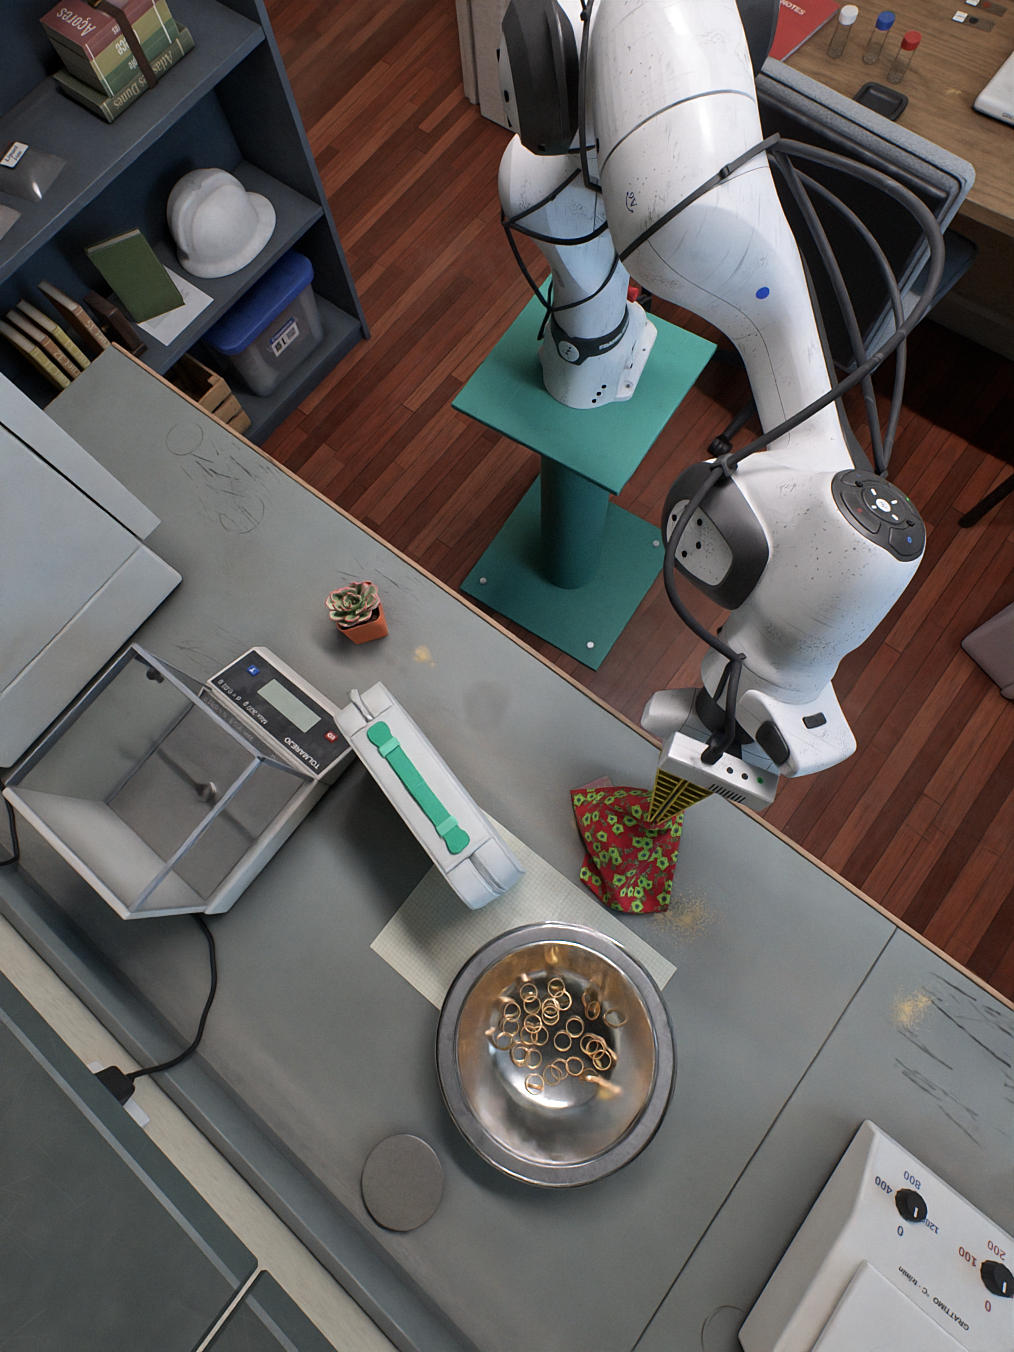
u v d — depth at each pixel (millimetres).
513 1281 702
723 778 521
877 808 1652
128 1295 292
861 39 1322
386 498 1983
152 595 900
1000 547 1801
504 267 2173
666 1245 699
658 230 453
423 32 2481
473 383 1171
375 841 832
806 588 429
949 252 1512
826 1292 618
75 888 845
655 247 463
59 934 804
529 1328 690
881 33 1322
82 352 1642
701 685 1766
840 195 1157
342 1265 666
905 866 1613
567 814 822
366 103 2411
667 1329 681
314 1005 787
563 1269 701
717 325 533
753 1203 703
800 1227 695
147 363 1618
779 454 500
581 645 1806
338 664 896
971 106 1258
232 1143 703
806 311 497
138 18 1247
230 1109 749
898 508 415
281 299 1803
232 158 1746
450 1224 719
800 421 434
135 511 794
